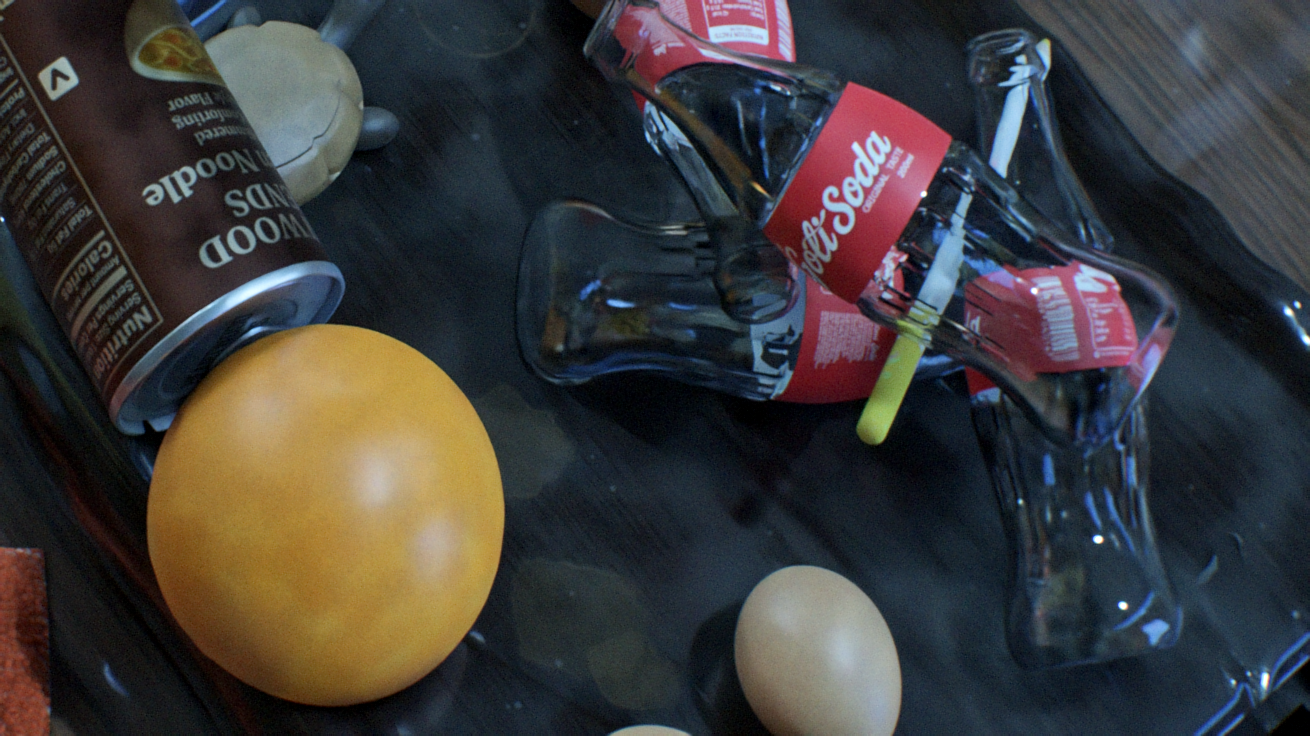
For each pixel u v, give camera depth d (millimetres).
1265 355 850
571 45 884
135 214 743
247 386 727
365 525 708
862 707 735
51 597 813
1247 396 846
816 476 814
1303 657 803
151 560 770
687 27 779
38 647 803
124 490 774
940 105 890
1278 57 976
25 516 826
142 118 751
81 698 798
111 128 750
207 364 772
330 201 843
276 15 877
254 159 764
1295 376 846
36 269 767
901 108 728
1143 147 947
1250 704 794
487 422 810
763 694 745
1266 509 826
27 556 818
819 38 898
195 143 752
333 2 857
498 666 770
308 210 840
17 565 816
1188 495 825
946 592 799
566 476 804
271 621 714
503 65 877
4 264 805
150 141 749
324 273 755
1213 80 966
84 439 781
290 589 709
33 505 828
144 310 738
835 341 789
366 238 838
